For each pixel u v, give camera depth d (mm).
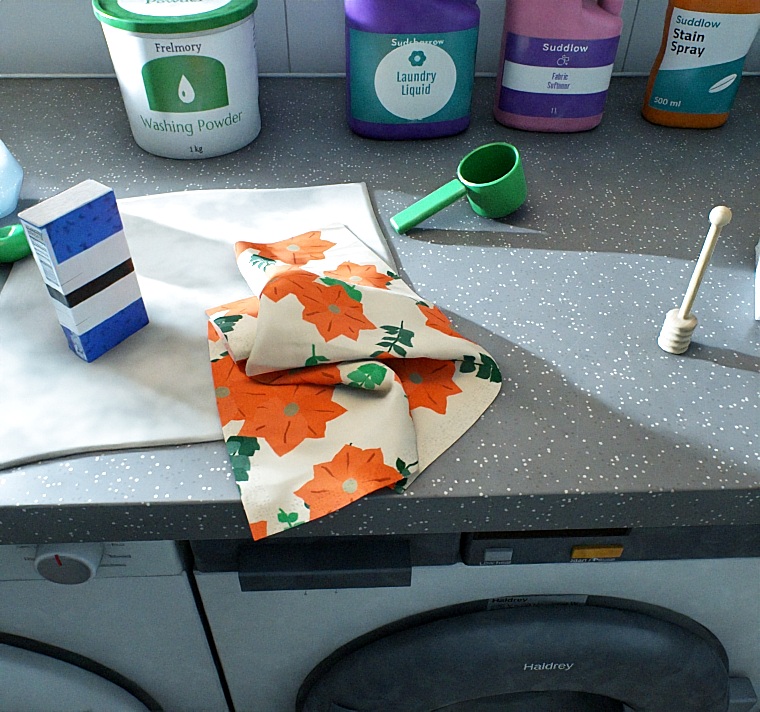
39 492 416
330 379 463
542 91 729
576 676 642
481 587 623
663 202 661
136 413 460
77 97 812
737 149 740
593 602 666
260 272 528
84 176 682
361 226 623
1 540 429
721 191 677
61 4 800
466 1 682
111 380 482
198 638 663
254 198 654
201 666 700
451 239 612
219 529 431
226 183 676
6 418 455
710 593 646
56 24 814
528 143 744
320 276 501
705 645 682
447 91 713
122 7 645
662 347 512
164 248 596
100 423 453
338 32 833
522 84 729
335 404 463
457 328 527
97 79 850
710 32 705
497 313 541
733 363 504
